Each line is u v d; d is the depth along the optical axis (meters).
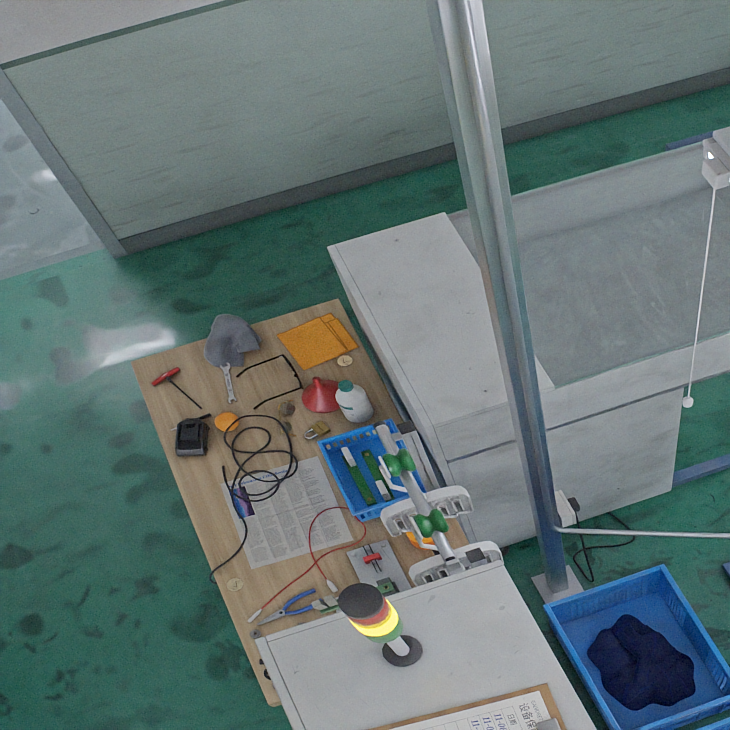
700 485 3.859
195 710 3.485
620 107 4.787
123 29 3.534
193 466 3.069
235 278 4.415
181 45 3.680
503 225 1.720
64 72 3.597
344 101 4.192
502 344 2.090
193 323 4.305
